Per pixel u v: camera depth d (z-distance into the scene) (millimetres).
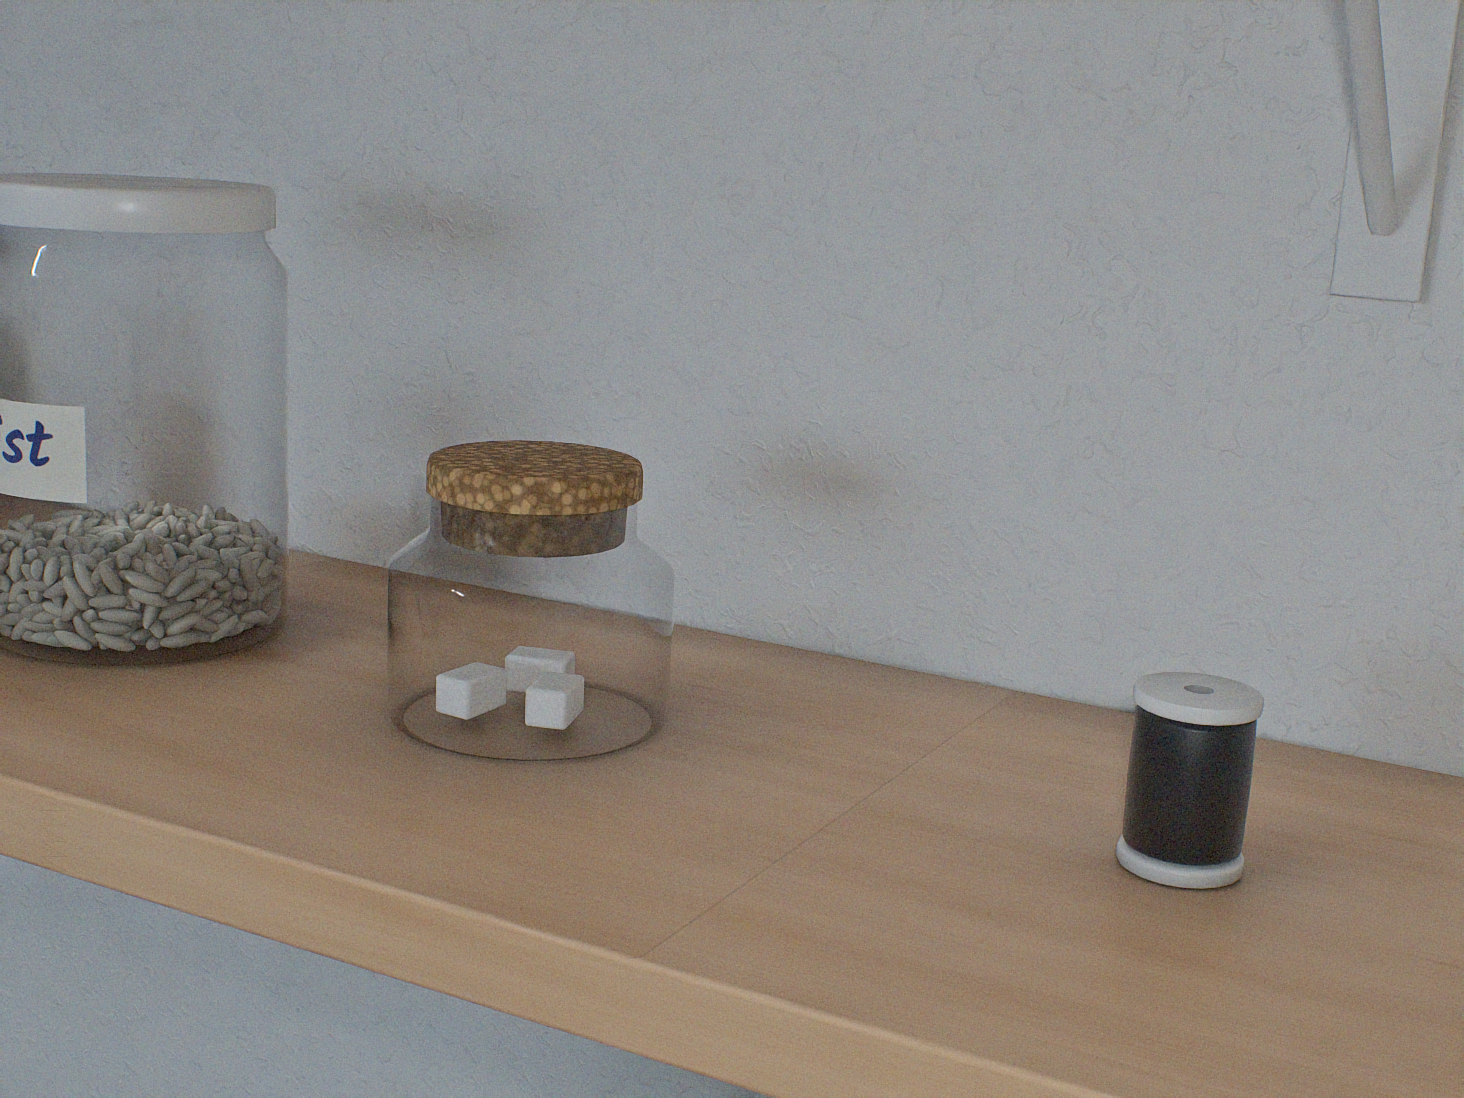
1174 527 560
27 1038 849
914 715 558
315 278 695
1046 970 394
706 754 515
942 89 569
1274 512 546
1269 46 523
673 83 611
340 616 630
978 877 441
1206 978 395
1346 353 528
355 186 678
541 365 655
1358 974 400
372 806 464
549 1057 709
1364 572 537
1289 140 525
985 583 592
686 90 610
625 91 620
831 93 586
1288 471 542
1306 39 518
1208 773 434
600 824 461
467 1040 727
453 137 655
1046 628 585
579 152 633
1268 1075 355
